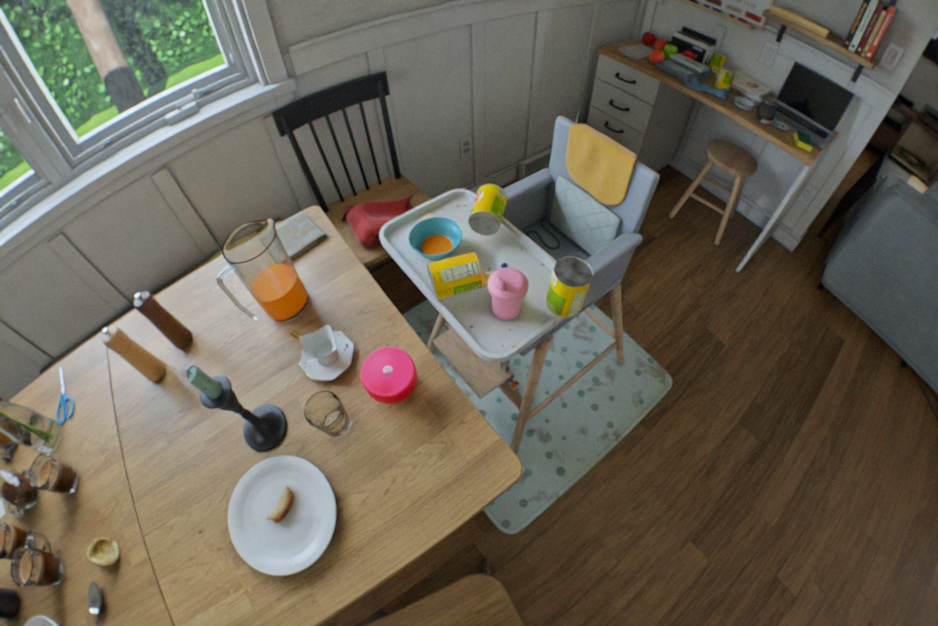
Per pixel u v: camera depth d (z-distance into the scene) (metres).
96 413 0.674
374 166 1.488
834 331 1.670
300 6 0.984
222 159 1.157
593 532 1.220
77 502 0.556
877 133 2.670
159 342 0.788
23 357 0.964
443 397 0.730
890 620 0.880
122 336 0.625
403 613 0.728
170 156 1.012
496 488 0.634
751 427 1.411
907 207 1.208
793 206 1.857
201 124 0.999
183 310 0.842
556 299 0.760
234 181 1.240
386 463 0.657
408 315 1.733
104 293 1.103
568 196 1.087
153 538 0.543
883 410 1.402
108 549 0.506
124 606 0.461
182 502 0.589
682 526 1.212
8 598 0.386
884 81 1.143
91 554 0.471
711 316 1.729
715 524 1.205
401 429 0.693
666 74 1.625
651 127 1.897
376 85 1.286
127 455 0.629
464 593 0.757
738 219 2.134
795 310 1.747
